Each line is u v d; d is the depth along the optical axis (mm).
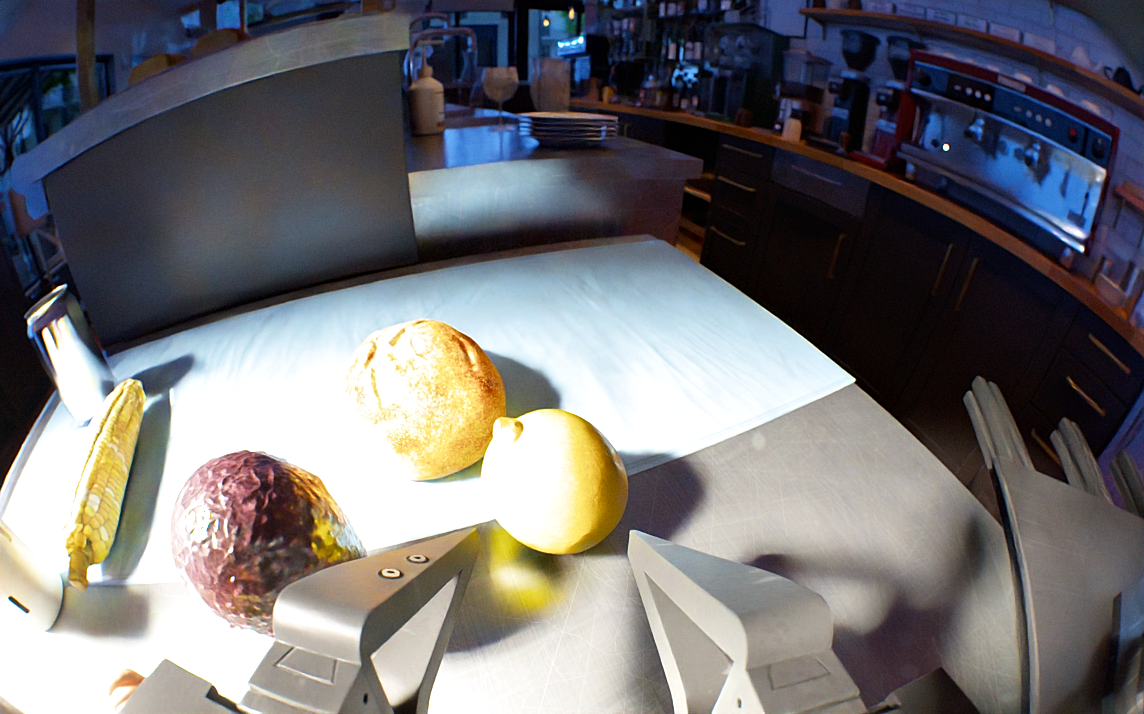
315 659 53
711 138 2199
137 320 321
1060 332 577
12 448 819
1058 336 585
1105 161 319
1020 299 695
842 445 246
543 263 456
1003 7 544
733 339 345
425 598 85
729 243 1882
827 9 1220
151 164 250
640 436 253
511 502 156
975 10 673
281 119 302
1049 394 629
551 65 723
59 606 87
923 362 1066
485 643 151
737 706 55
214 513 88
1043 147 532
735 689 57
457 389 214
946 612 139
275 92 283
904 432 254
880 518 196
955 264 884
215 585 82
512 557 187
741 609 64
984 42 675
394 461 202
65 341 175
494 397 228
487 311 368
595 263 460
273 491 105
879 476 222
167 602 129
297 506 109
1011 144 680
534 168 479
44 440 180
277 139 311
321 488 129
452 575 105
